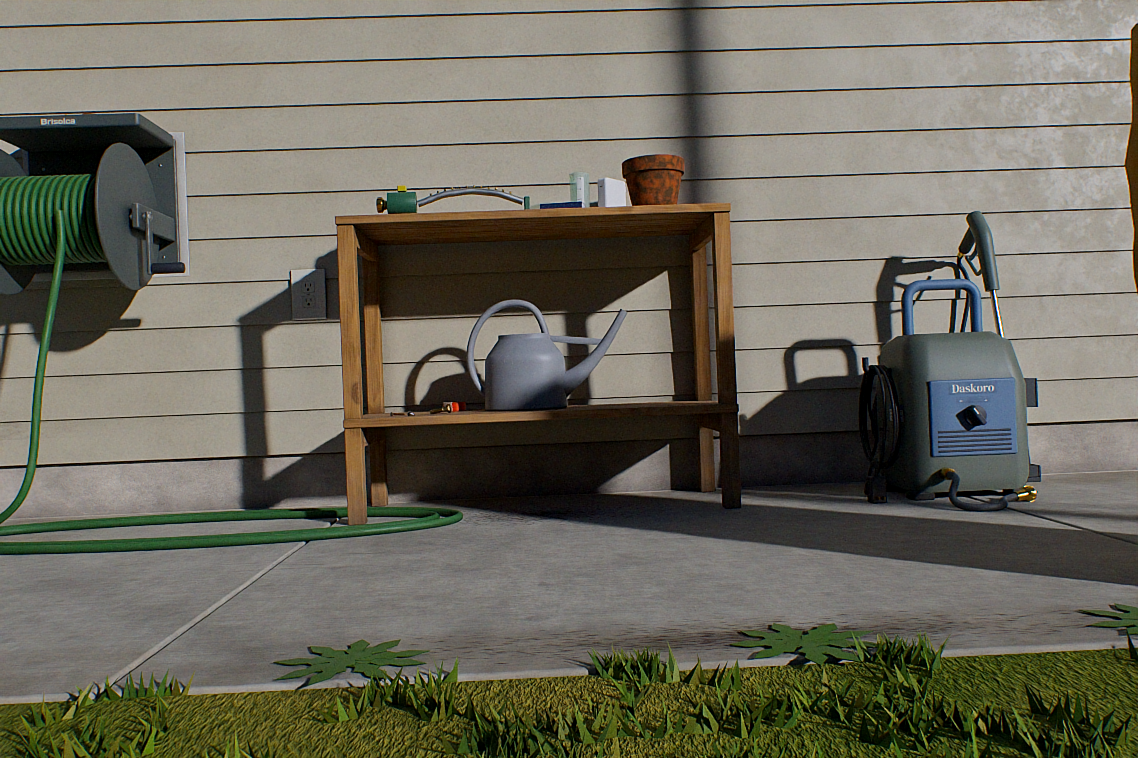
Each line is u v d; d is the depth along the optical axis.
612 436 2.532
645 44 2.538
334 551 1.817
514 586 1.449
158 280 2.493
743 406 2.548
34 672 1.095
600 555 1.671
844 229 2.559
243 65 2.508
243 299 2.504
